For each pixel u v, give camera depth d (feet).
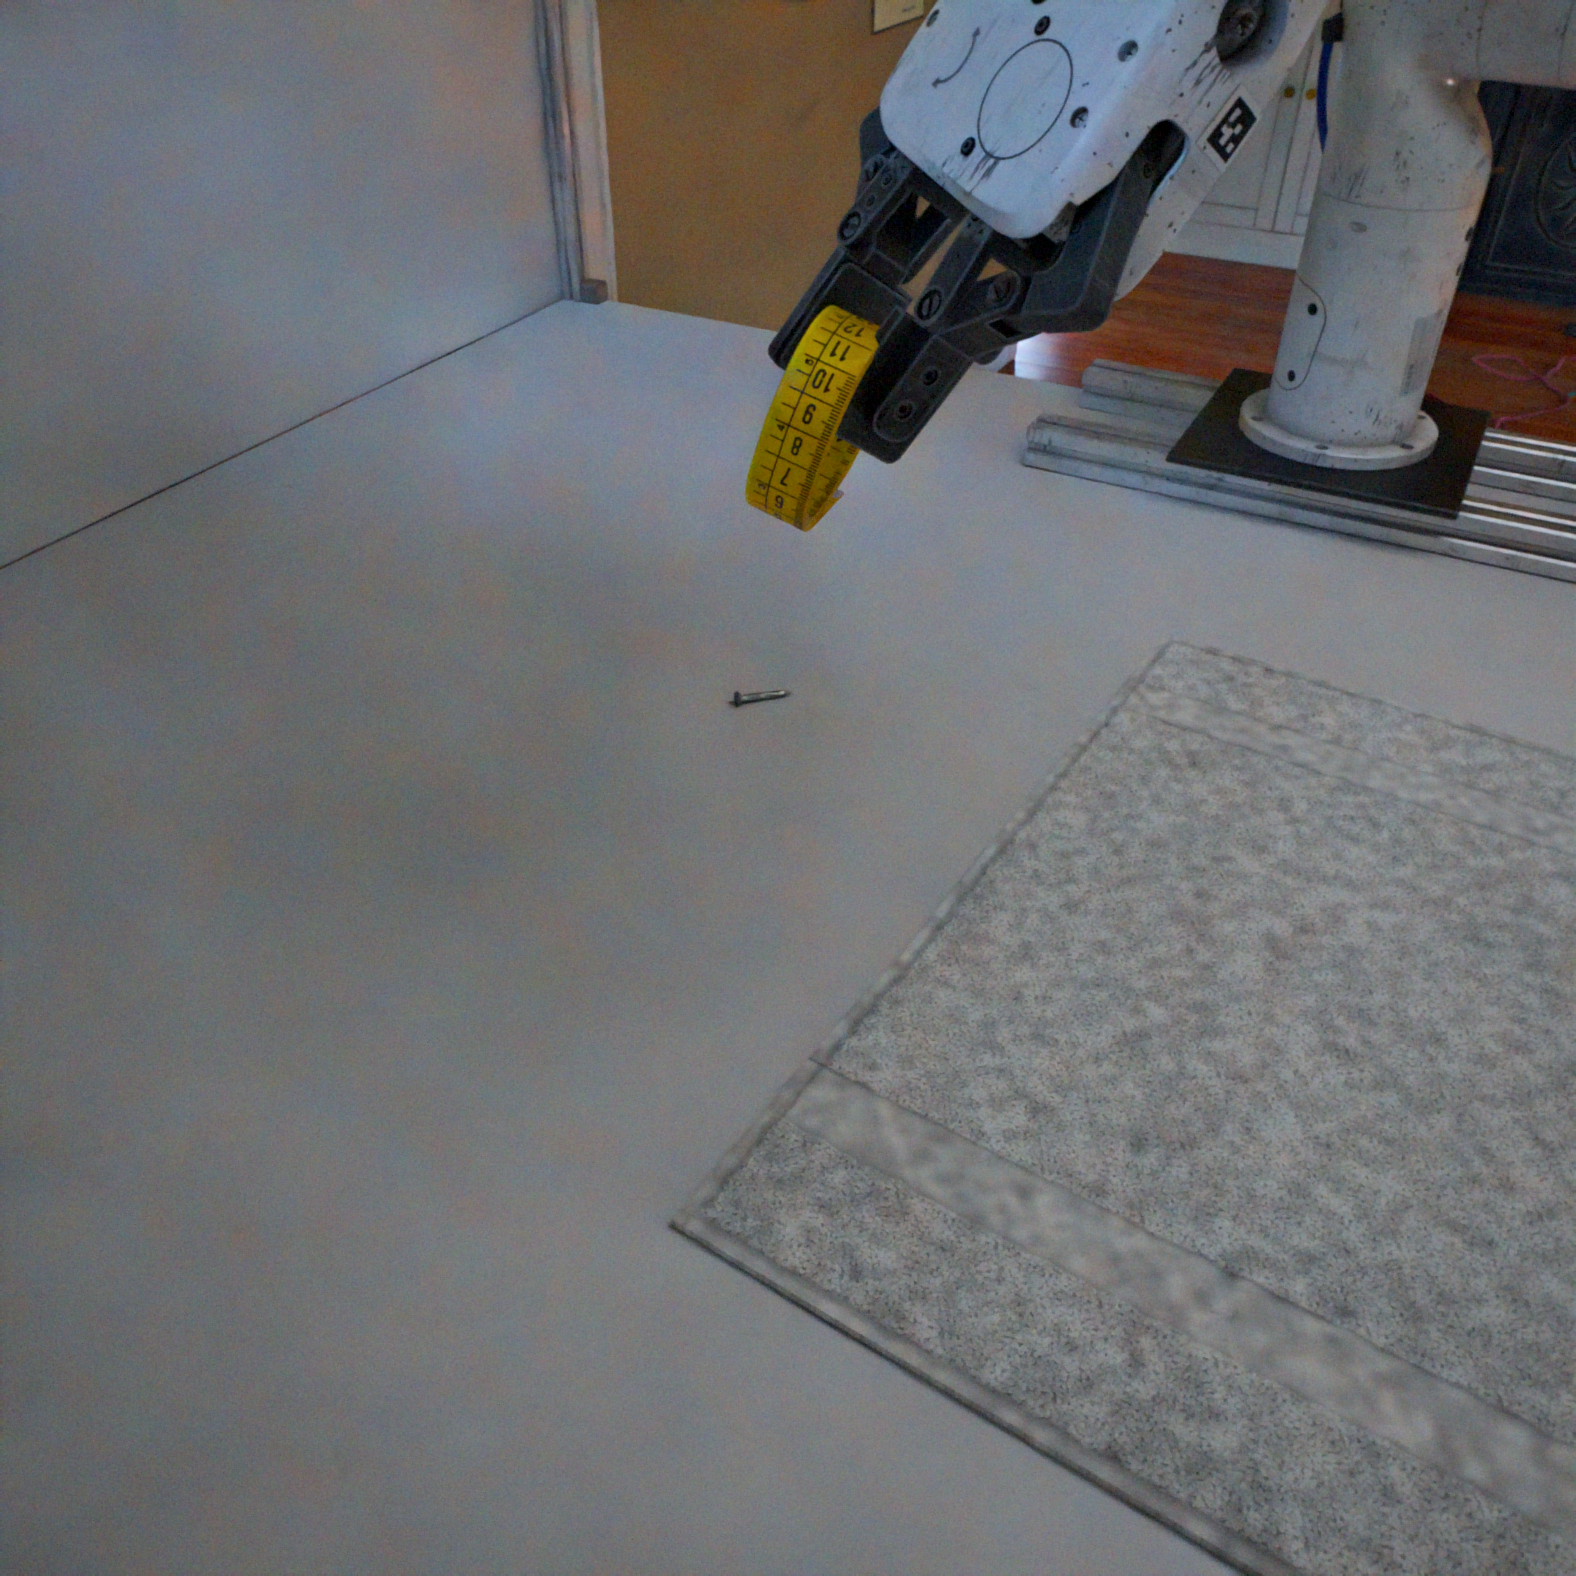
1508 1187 1.528
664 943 1.867
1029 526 2.873
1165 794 2.108
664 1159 1.579
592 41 5.516
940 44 1.256
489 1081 1.673
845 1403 1.345
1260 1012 1.742
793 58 7.108
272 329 3.167
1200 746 2.210
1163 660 2.420
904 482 3.049
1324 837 2.023
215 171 2.910
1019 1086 1.647
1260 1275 1.441
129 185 2.745
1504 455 2.965
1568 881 1.942
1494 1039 1.704
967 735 2.261
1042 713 2.312
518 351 3.731
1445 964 1.810
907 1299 1.420
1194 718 2.274
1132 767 2.165
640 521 2.898
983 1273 1.444
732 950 1.855
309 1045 1.721
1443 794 2.105
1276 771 2.155
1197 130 1.122
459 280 3.671
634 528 2.872
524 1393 1.354
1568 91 11.696
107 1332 1.408
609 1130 1.613
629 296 6.413
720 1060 1.699
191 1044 1.723
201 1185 1.553
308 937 1.879
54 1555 1.233
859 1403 1.344
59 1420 1.334
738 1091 1.659
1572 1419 1.315
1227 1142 1.579
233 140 2.927
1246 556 2.762
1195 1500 1.255
